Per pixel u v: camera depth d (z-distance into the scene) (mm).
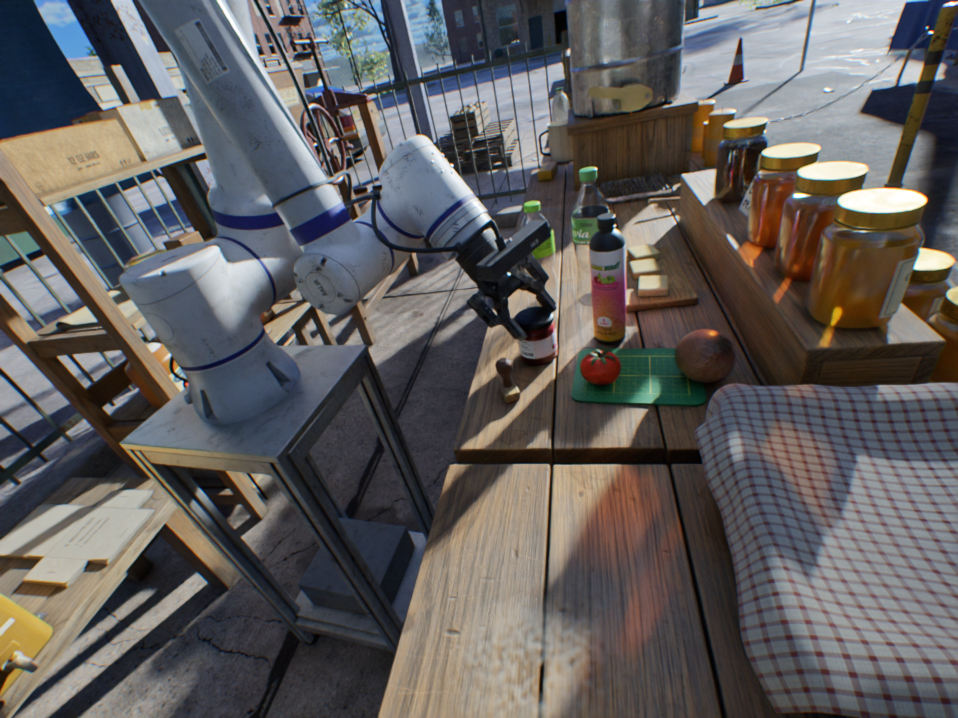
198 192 2857
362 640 1159
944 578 302
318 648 1299
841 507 355
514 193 3797
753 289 641
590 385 673
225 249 791
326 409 842
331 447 2008
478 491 559
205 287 727
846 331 498
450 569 482
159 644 1407
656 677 368
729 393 453
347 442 2014
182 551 1403
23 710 1323
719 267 801
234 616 1433
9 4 2233
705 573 426
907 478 367
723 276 780
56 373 1428
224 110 550
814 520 345
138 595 1571
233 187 781
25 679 964
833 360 491
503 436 628
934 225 2525
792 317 537
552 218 1319
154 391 1385
